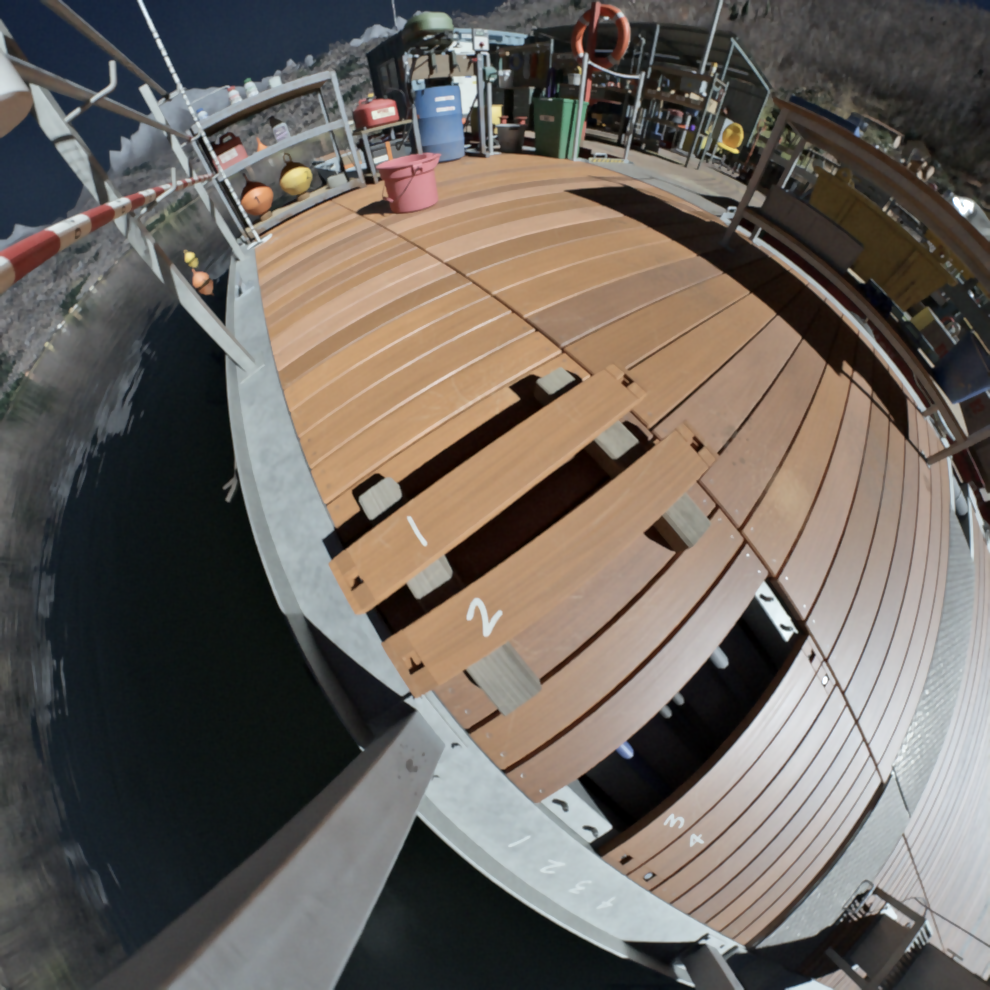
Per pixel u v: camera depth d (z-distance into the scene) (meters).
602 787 0.410
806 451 0.559
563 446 0.455
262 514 0.492
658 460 0.447
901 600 0.382
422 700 0.382
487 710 0.387
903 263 0.576
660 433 0.568
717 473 0.535
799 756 0.289
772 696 0.360
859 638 0.371
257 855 0.065
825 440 0.575
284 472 0.536
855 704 0.306
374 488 0.460
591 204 1.078
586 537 0.403
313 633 0.421
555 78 2.075
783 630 0.431
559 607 0.449
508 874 0.242
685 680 0.393
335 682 0.382
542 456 0.449
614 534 0.404
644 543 0.486
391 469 0.538
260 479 0.530
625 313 0.714
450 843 0.251
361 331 0.690
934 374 0.444
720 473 0.535
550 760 0.352
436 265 0.809
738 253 0.991
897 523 0.472
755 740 0.328
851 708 0.306
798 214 0.613
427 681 0.331
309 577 0.458
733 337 0.704
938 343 0.613
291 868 0.059
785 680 0.368
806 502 0.507
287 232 1.137
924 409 0.700
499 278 0.769
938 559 0.401
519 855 0.269
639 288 0.767
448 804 0.315
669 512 0.444
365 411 0.590
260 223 1.204
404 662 0.347
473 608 0.368
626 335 0.676
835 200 0.735
